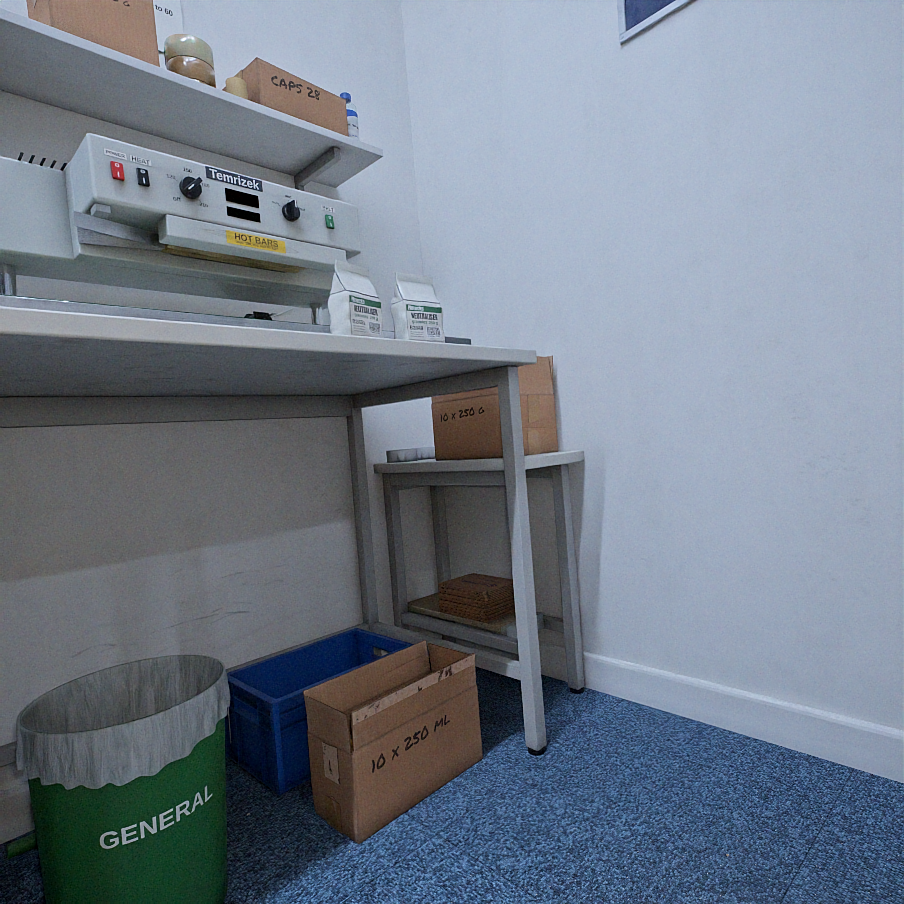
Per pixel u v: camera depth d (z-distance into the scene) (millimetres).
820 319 1182
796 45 1182
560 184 1593
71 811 816
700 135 1323
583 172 1540
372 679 1290
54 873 834
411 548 1929
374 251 1871
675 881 930
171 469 1420
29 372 904
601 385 1546
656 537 1466
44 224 956
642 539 1494
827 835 1008
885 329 1110
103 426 1324
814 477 1209
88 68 1172
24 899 1012
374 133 1890
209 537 1477
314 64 1745
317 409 1645
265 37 1640
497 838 1056
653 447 1454
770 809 1081
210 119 1371
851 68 1121
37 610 1230
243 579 1533
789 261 1214
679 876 939
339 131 1548
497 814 1121
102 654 1307
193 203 971
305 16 1731
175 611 1415
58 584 1256
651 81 1395
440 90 1889
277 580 1598
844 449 1169
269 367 1040
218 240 997
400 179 1958
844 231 1145
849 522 1172
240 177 1029
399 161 1958
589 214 1536
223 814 965
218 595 1487
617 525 1542
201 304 1486
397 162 1952
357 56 1856
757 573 1302
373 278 1864
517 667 1333
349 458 1775
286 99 1431
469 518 1935
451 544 2007
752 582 1311
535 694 1307
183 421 1401
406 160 1980
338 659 1618
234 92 1336
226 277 1132
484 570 1903
